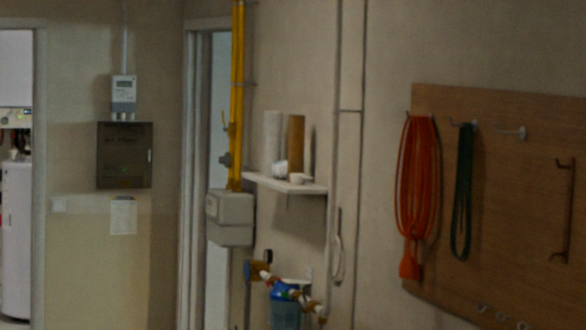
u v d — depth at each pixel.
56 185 6.967
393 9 3.882
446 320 3.549
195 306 7.031
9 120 9.758
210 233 5.654
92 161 6.964
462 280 3.405
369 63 4.109
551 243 2.900
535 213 2.977
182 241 6.958
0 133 10.235
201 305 7.034
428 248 3.634
